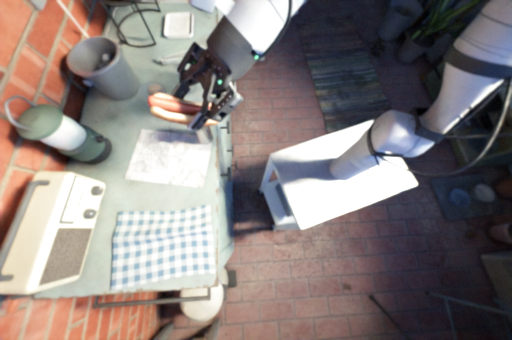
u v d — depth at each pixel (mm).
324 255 1311
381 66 1867
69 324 592
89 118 658
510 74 282
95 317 688
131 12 820
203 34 794
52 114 445
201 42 780
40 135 432
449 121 368
